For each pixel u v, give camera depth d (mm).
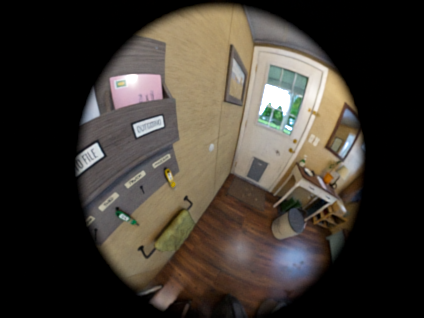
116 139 73
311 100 452
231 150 1186
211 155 652
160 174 261
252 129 1081
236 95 621
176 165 329
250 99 873
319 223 671
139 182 183
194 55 167
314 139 618
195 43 134
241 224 954
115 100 59
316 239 538
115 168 82
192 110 309
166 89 149
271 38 273
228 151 1060
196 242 724
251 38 337
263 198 1295
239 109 854
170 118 174
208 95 349
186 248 646
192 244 697
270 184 1342
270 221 971
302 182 705
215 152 702
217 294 294
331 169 544
